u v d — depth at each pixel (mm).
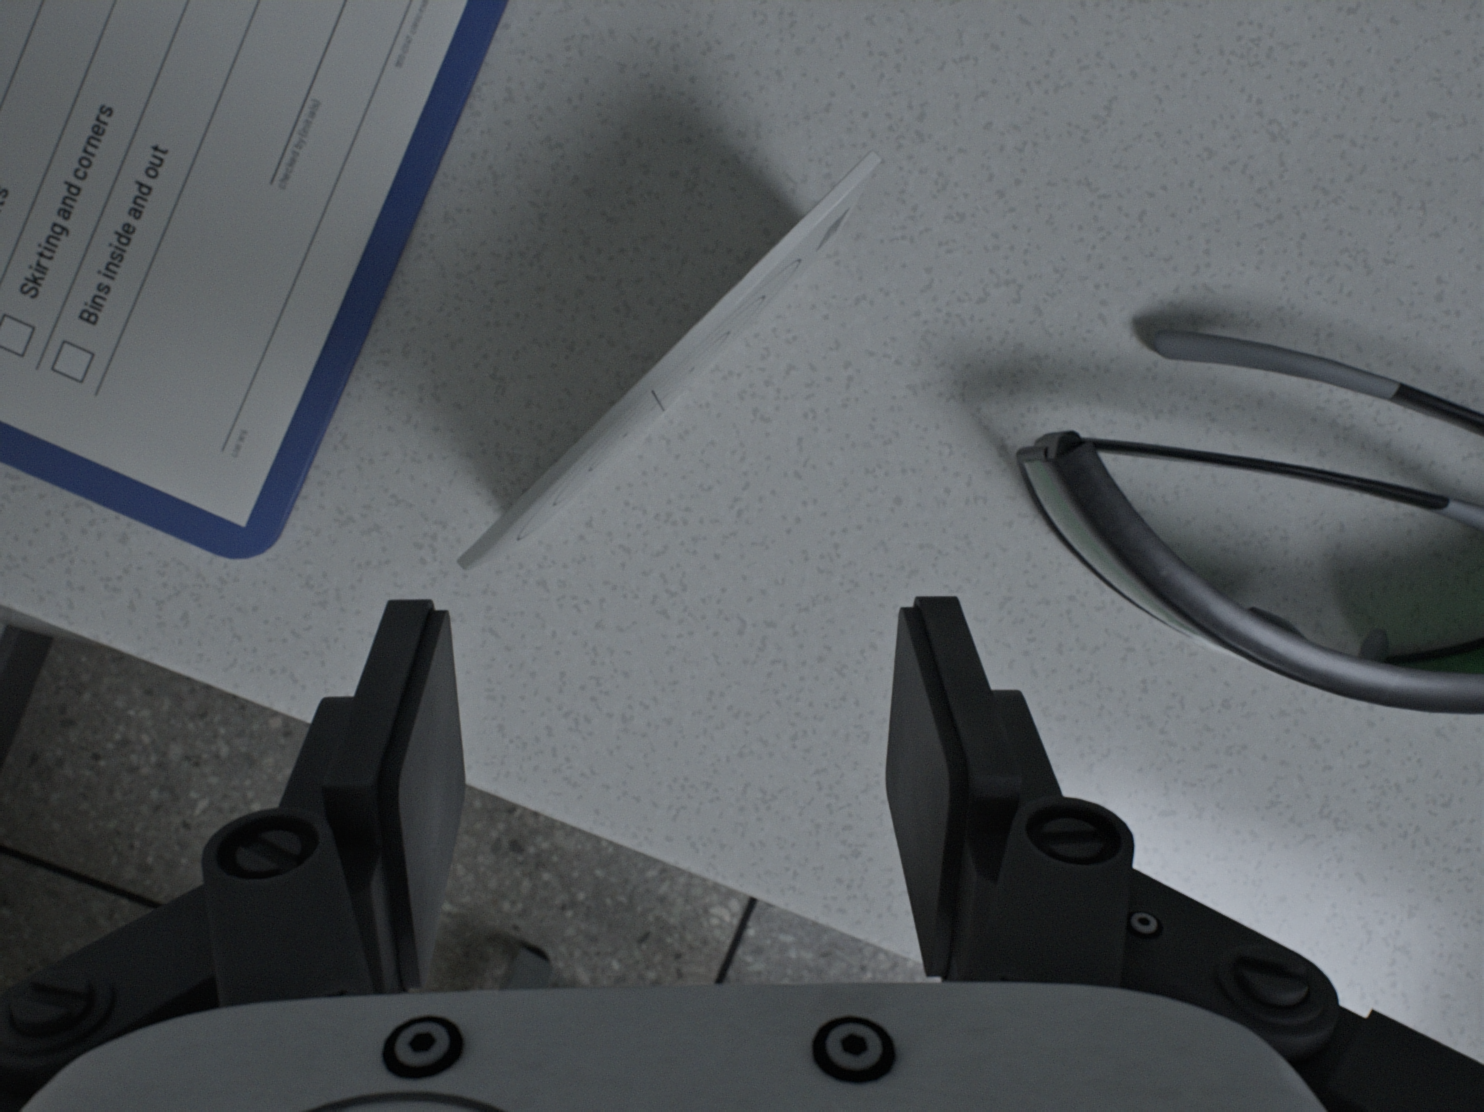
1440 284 332
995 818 145
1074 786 338
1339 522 335
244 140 319
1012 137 327
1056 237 329
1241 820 340
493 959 1255
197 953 131
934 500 332
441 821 169
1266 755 339
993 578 334
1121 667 337
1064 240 329
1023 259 329
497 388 328
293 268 321
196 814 1238
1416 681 286
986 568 334
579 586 332
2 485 326
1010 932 127
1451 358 333
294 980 121
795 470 331
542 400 328
